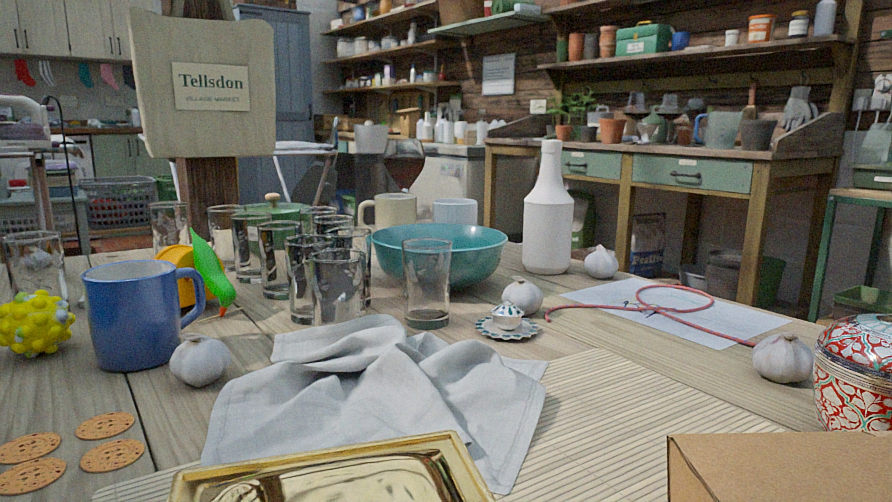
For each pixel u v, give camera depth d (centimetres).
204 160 135.4
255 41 130.7
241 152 133.6
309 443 41.4
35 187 209.3
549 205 87.1
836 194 197.5
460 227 90.8
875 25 225.4
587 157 275.2
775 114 256.8
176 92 122.9
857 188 201.0
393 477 27.4
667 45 289.5
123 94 508.9
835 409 41.1
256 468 29.4
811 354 52.6
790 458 31.7
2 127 439.5
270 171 549.2
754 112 262.2
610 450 41.6
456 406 45.5
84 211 273.0
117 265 57.8
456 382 50.6
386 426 41.7
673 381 52.8
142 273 59.1
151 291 53.2
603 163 267.7
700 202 292.1
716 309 74.3
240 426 44.6
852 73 230.0
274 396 47.7
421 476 27.8
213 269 67.7
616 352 60.1
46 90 476.7
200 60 124.6
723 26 274.7
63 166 272.1
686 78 289.7
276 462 29.8
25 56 458.0
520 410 45.0
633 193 259.0
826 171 235.4
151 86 120.6
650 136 278.0
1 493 36.4
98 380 52.4
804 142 215.5
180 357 50.1
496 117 420.2
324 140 566.3
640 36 290.8
